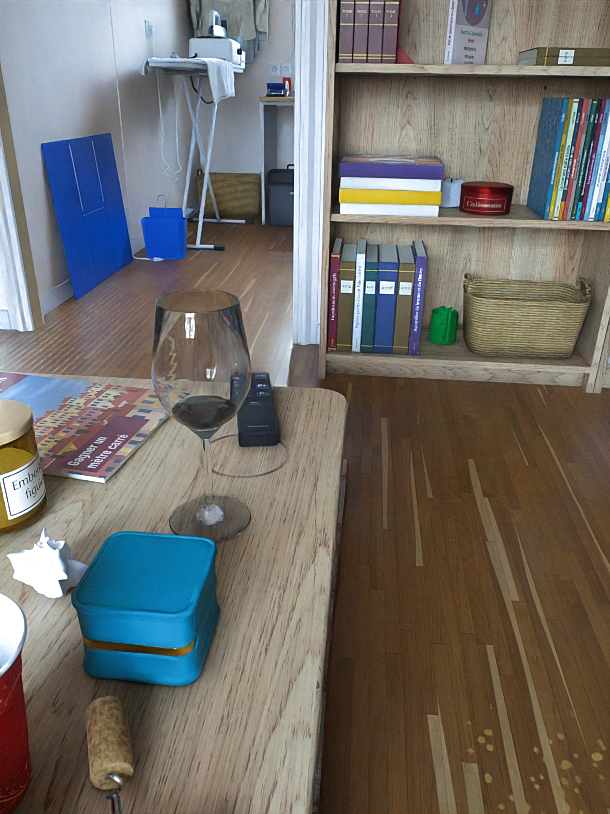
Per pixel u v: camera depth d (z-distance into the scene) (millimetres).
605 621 1087
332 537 581
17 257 2215
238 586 521
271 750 393
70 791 368
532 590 1152
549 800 810
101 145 2932
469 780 832
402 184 1735
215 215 4498
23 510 573
